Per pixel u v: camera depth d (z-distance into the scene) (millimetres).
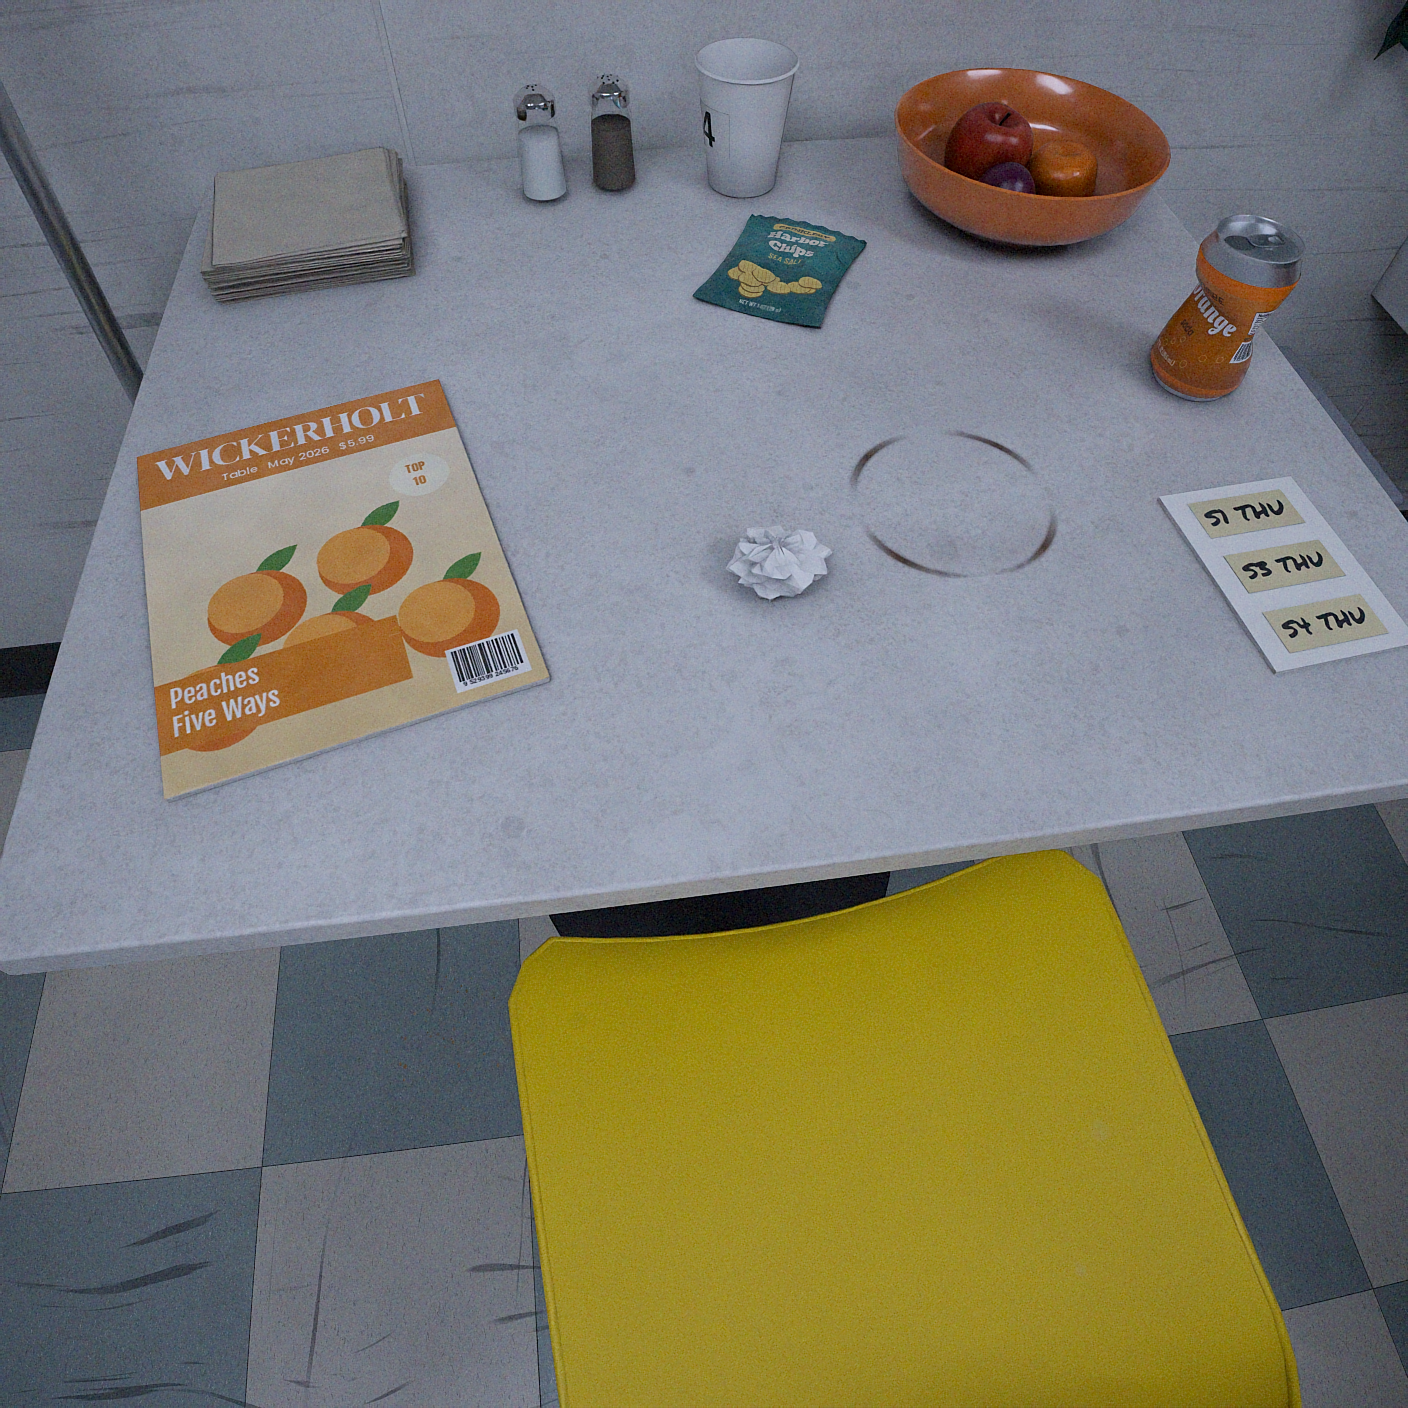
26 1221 993
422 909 437
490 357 660
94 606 534
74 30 703
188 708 490
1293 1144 1052
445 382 644
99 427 1020
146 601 536
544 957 701
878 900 759
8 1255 973
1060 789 475
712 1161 635
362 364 655
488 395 637
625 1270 590
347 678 502
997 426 625
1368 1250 989
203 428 618
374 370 651
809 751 486
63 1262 972
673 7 759
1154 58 840
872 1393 567
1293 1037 1120
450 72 777
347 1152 1043
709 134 744
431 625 522
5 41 700
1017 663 518
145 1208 1005
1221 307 585
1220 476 602
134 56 727
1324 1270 980
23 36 700
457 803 467
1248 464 609
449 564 546
